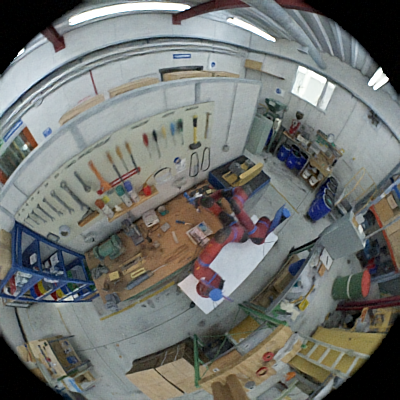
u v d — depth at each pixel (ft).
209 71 3.303
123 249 4.093
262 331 2.986
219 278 3.111
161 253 4.526
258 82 3.123
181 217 5.200
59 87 2.980
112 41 2.695
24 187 1.354
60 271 2.620
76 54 2.055
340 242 3.525
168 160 3.815
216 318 5.507
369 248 4.640
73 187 2.360
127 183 3.228
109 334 4.505
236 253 4.578
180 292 6.252
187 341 4.501
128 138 2.542
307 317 4.714
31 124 3.002
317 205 7.038
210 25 3.760
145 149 3.054
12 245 1.096
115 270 4.121
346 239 3.189
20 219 1.437
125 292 3.760
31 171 1.362
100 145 2.213
